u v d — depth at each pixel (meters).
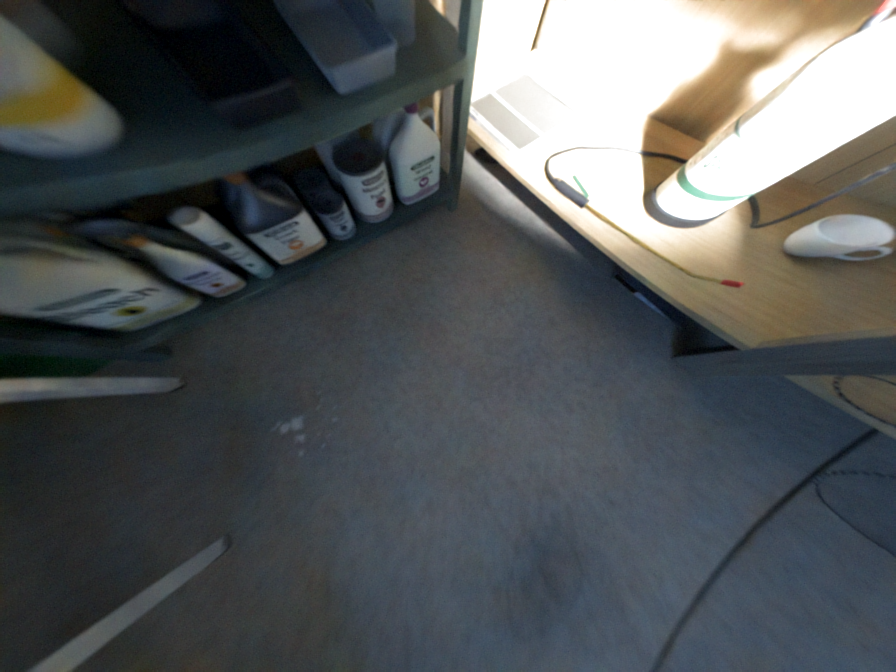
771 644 0.636
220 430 0.751
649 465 0.728
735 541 0.684
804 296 0.724
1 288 0.558
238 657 0.607
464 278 0.951
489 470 0.712
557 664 0.602
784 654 0.634
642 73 0.988
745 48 0.843
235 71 0.570
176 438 0.747
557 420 0.763
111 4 0.608
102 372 0.816
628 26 0.976
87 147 0.468
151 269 0.699
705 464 0.736
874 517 0.720
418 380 0.804
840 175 0.842
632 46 0.984
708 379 0.819
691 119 0.951
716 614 0.642
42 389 0.579
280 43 0.617
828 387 0.643
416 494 0.690
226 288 0.754
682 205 0.765
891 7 0.574
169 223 0.875
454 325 0.877
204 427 0.755
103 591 0.652
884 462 0.761
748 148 0.648
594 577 0.645
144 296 0.663
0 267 0.544
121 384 0.673
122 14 0.602
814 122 0.595
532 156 0.944
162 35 0.587
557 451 0.733
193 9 0.594
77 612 0.645
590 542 0.665
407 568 0.640
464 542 0.656
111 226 0.545
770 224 0.751
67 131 0.452
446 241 1.017
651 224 0.821
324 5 0.663
